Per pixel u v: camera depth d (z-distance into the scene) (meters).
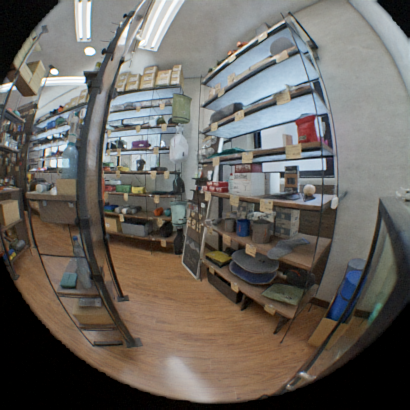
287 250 0.598
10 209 0.393
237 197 0.815
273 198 0.669
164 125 1.638
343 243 0.621
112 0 0.460
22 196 0.702
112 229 1.585
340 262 0.605
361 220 0.551
